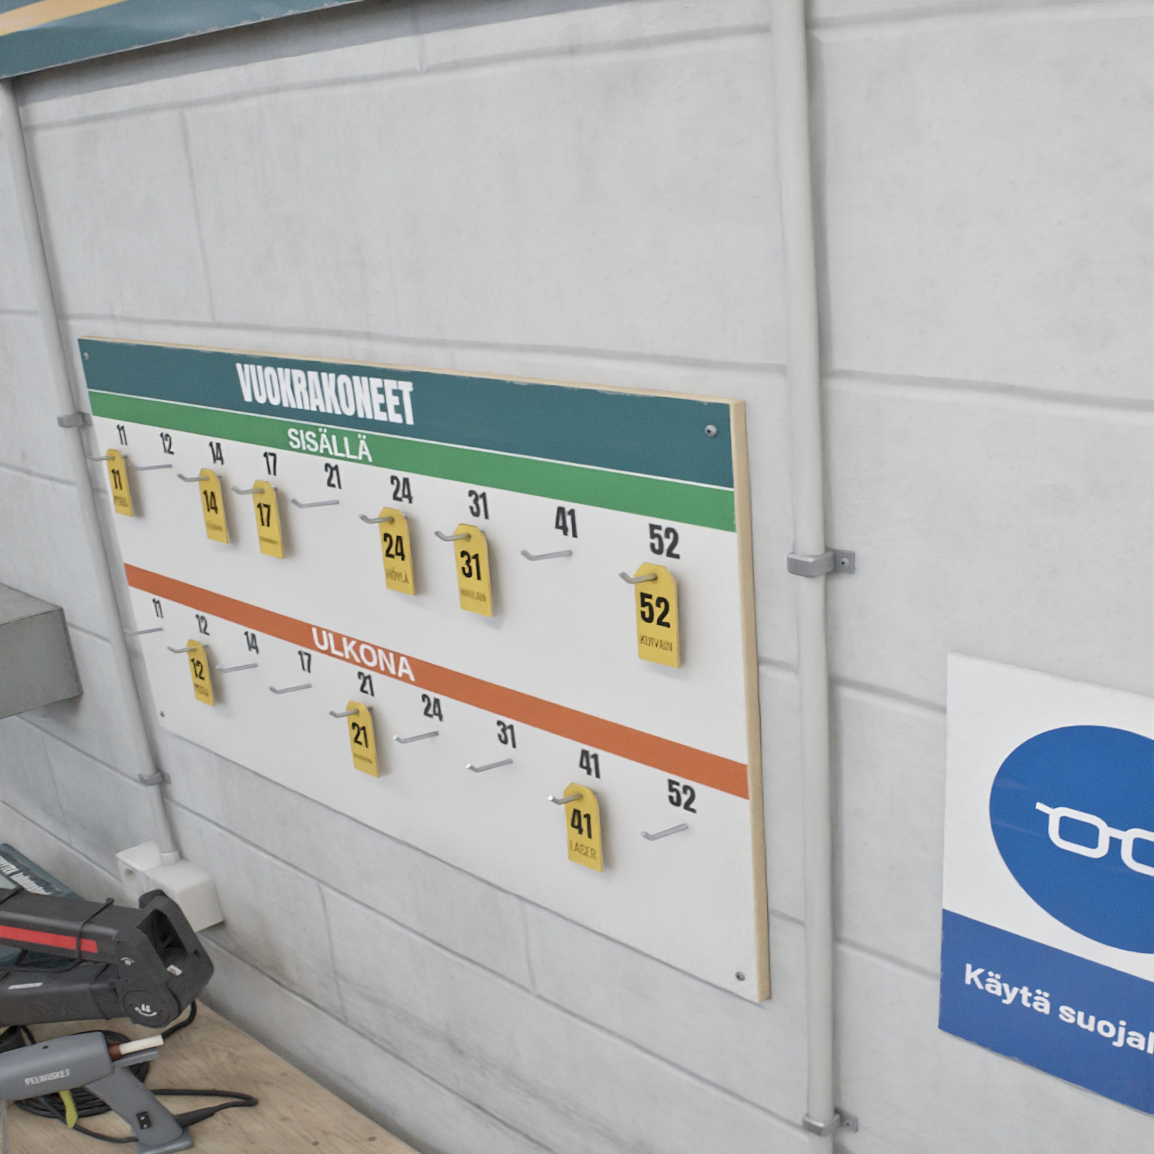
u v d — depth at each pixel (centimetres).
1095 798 72.9
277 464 116.5
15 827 203.5
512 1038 123.4
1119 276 63.3
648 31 77.1
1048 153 63.7
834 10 68.7
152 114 115.2
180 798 156.5
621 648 94.0
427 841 119.6
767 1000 97.5
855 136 70.4
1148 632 68.3
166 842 159.6
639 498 88.2
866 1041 91.9
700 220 79.2
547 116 84.6
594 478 90.4
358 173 98.8
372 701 118.2
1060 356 66.8
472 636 105.3
